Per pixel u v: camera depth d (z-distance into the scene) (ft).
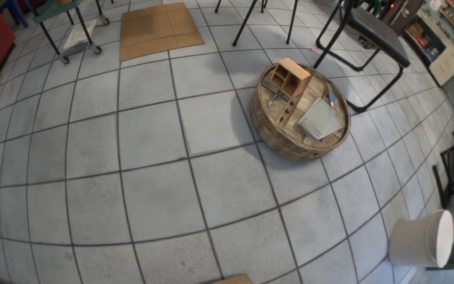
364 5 8.209
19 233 1.389
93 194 2.030
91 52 3.261
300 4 5.453
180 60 3.306
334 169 2.588
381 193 2.423
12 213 1.497
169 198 2.177
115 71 3.050
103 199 2.027
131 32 3.615
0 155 1.868
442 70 4.758
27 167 1.950
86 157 2.253
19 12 3.204
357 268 1.774
